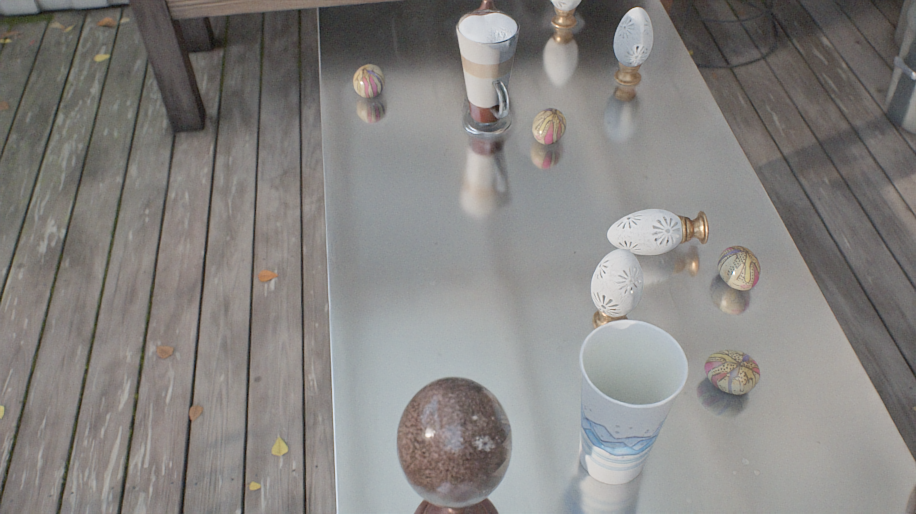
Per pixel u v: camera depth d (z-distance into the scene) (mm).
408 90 1229
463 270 992
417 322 940
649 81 1235
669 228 967
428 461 599
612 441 738
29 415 1838
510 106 1200
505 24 1062
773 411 856
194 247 2170
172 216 2248
